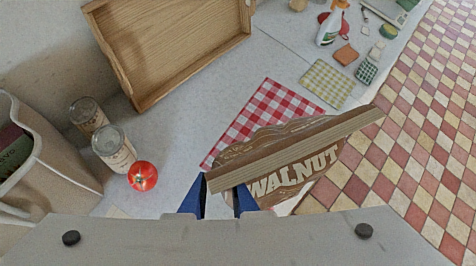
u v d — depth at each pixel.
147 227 0.075
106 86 0.618
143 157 0.582
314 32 0.844
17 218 0.308
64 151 0.454
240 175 0.129
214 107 0.661
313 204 1.328
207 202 0.544
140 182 0.501
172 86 0.662
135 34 0.533
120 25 0.493
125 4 0.474
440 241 1.238
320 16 0.877
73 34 0.441
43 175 0.325
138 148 0.592
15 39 0.354
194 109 0.654
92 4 0.401
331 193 1.363
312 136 0.137
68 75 0.497
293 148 0.134
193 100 0.667
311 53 0.789
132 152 0.538
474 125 1.698
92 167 0.559
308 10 0.911
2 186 0.268
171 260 0.061
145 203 0.532
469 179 1.453
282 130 0.190
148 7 0.519
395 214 0.074
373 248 0.060
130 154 0.527
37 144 0.302
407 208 1.333
